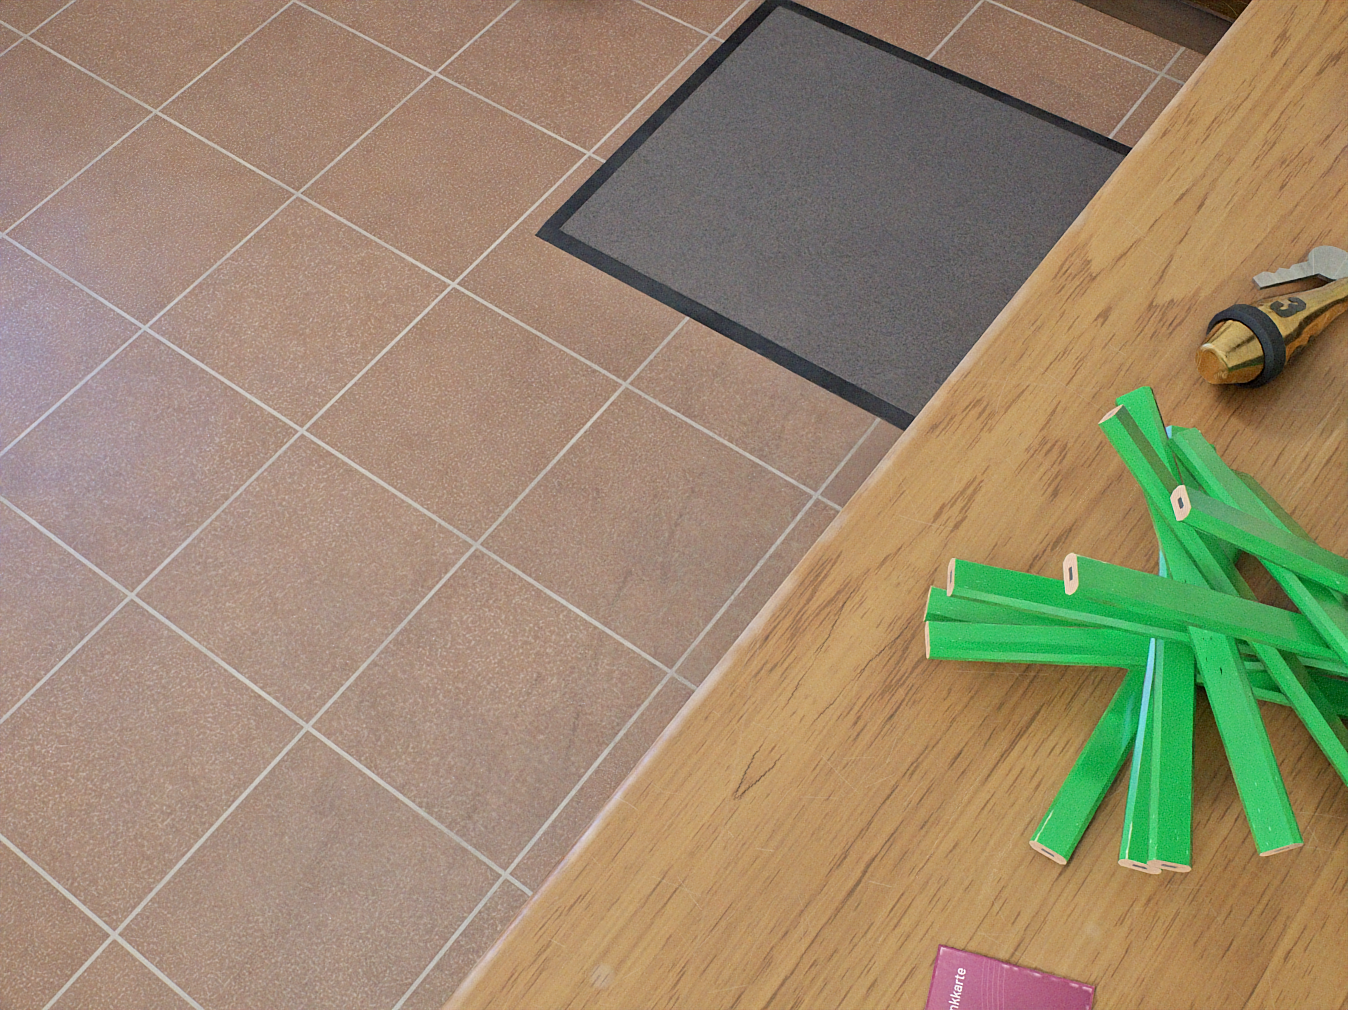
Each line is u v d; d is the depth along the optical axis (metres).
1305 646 0.551
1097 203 0.738
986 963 0.549
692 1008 0.548
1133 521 0.644
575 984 0.555
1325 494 0.646
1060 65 2.350
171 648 1.894
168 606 1.926
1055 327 0.700
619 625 1.880
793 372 2.069
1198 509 0.535
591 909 0.569
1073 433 0.669
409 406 2.071
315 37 2.466
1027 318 0.703
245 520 1.987
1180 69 2.332
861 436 2.009
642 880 0.574
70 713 1.854
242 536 1.975
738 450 2.007
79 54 2.473
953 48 2.381
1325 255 0.704
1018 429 0.671
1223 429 0.666
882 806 0.584
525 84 2.386
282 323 2.158
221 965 1.684
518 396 2.070
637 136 2.309
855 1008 0.545
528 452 2.022
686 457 2.005
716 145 2.289
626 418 2.043
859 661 0.616
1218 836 0.571
